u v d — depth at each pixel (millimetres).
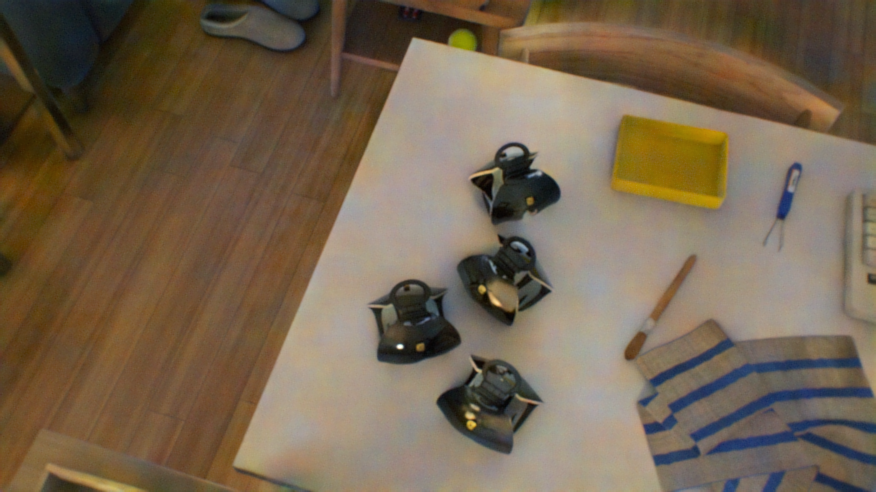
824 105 1048
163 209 1852
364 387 856
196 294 1748
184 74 2046
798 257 939
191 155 1926
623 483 811
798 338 889
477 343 882
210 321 1718
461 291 913
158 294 1747
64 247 1800
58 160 1914
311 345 879
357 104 2007
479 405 771
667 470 817
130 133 1955
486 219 959
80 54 1791
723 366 859
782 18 2167
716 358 865
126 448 1585
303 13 2107
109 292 1748
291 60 2073
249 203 1862
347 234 947
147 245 1806
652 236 951
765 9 2182
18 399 1630
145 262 1785
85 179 1889
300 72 2054
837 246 947
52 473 755
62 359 1673
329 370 865
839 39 2133
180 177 1895
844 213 970
